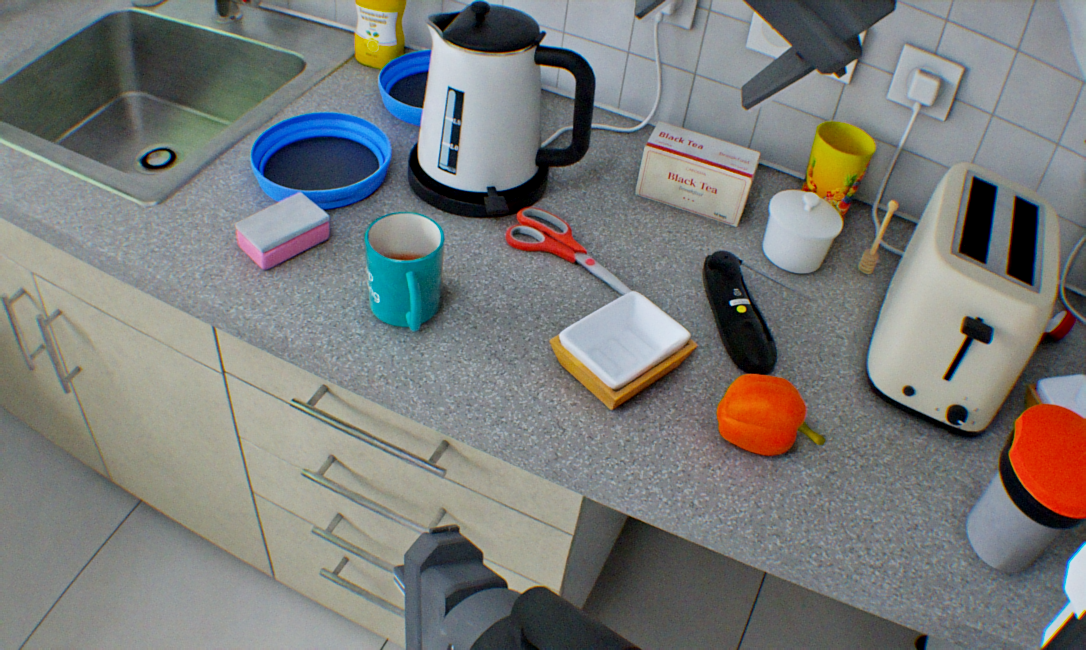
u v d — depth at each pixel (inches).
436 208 44.02
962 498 34.58
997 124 42.19
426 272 36.26
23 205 41.26
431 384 36.11
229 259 39.97
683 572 70.06
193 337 43.63
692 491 33.73
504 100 40.38
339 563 51.30
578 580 49.88
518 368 37.22
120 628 60.48
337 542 47.05
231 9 55.41
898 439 36.56
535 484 38.65
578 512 38.64
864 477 34.95
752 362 37.88
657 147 44.37
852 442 36.21
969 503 34.42
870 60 43.39
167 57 58.13
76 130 57.40
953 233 34.71
